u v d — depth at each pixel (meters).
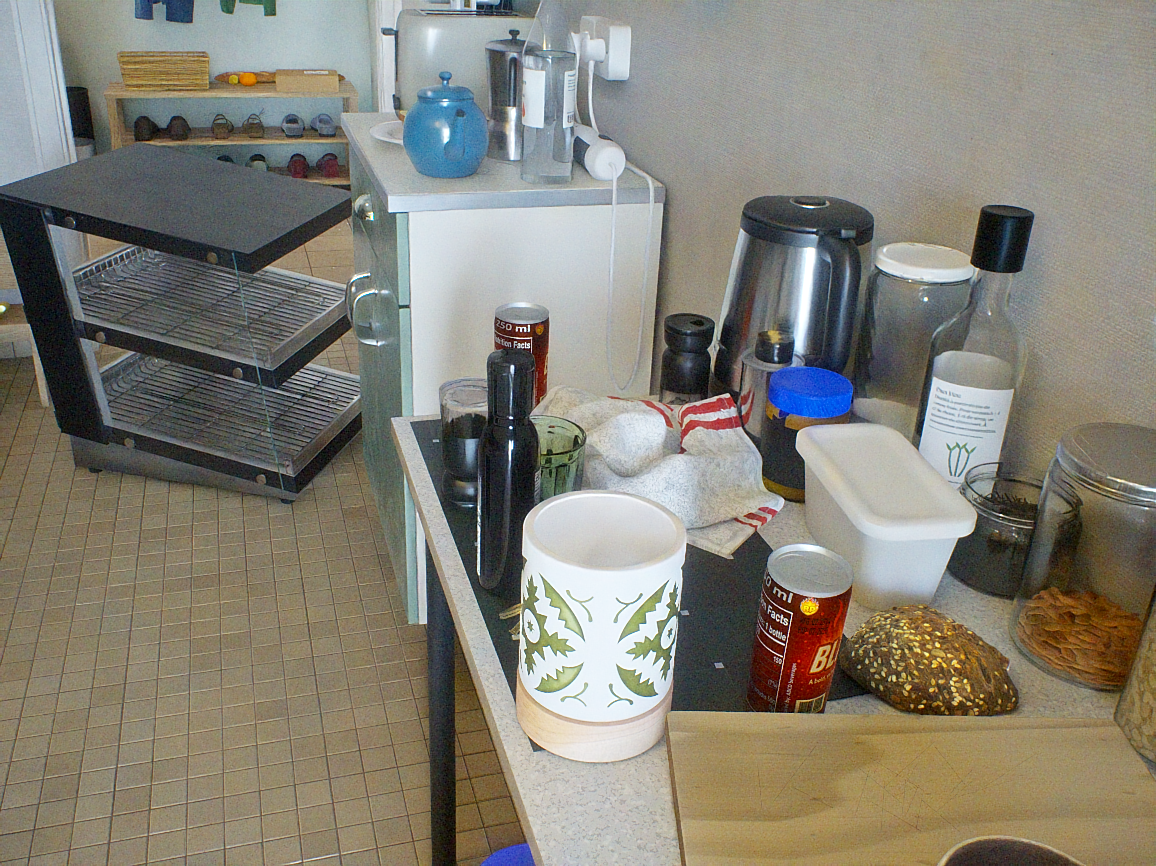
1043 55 0.900
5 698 1.859
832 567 0.691
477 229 1.623
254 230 2.329
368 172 1.756
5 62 2.856
